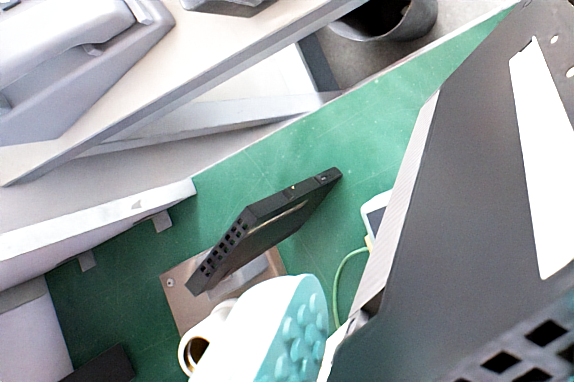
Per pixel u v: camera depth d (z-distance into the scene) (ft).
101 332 1.150
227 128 2.084
